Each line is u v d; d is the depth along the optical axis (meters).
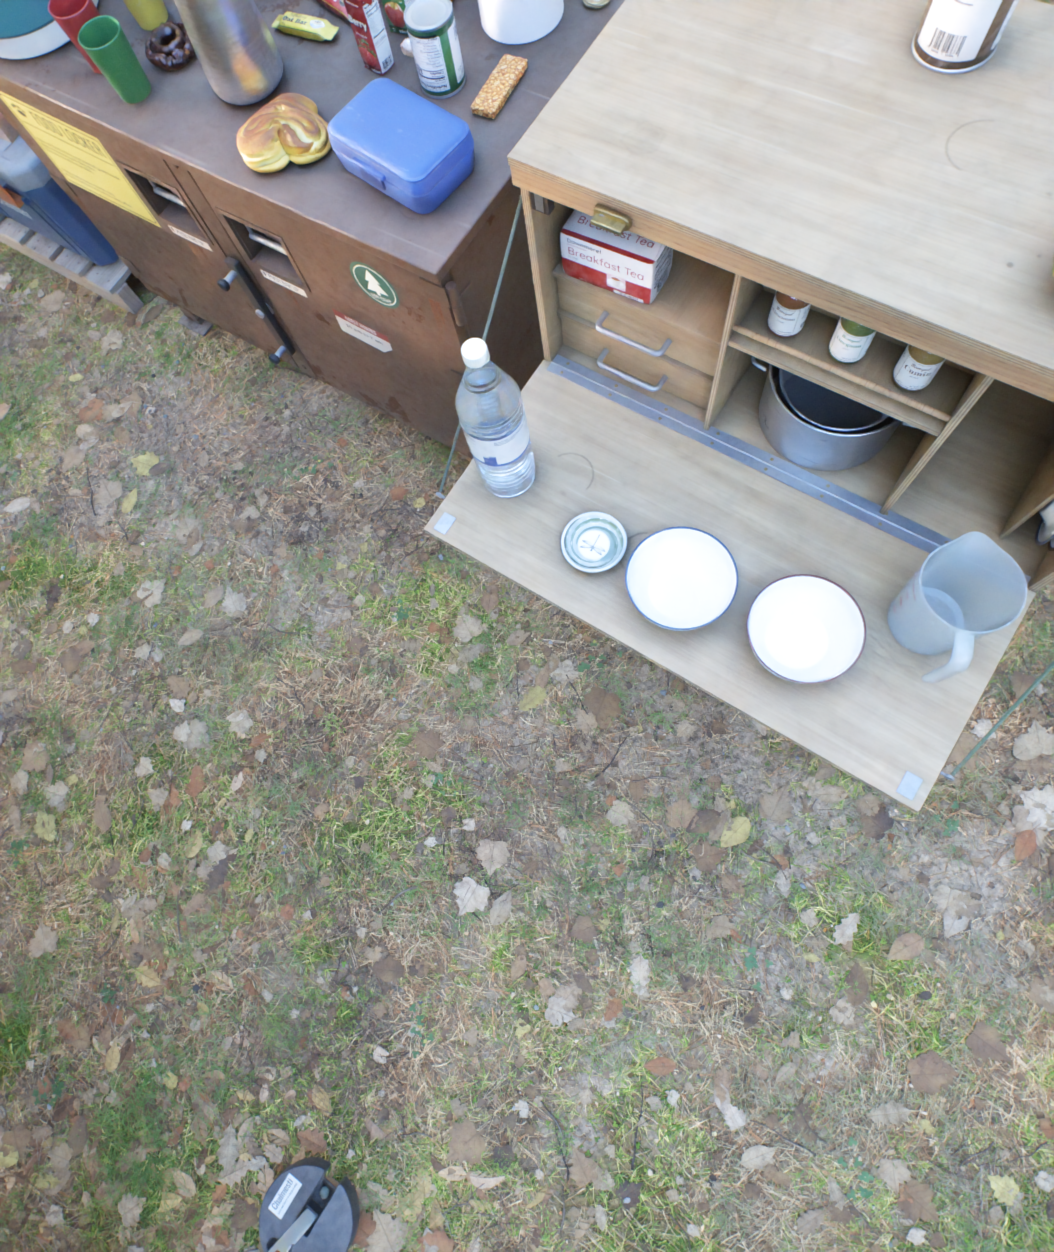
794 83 0.833
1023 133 0.773
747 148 0.818
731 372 1.085
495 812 1.751
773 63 0.845
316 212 1.207
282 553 2.018
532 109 1.203
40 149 1.676
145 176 1.478
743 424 1.161
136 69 1.296
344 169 1.224
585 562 1.124
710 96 0.844
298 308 1.627
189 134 1.297
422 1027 1.644
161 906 1.801
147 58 1.342
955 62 0.795
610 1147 1.533
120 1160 1.660
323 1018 1.677
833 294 0.772
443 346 1.394
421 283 1.232
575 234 0.997
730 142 0.823
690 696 1.763
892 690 1.022
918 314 0.734
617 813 1.712
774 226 0.785
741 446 1.150
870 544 1.081
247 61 1.219
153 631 2.011
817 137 0.809
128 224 1.769
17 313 2.393
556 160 0.850
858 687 1.029
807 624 1.060
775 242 0.780
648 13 0.892
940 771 0.986
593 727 1.773
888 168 0.785
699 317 1.024
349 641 1.919
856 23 0.843
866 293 0.749
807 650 1.050
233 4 1.157
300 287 1.519
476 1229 1.528
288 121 1.213
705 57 0.861
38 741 1.966
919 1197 1.439
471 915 1.698
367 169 1.147
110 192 1.659
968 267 0.741
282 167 1.229
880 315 0.761
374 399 1.859
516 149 0.863
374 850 1.767
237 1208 1.599
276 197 1.229
